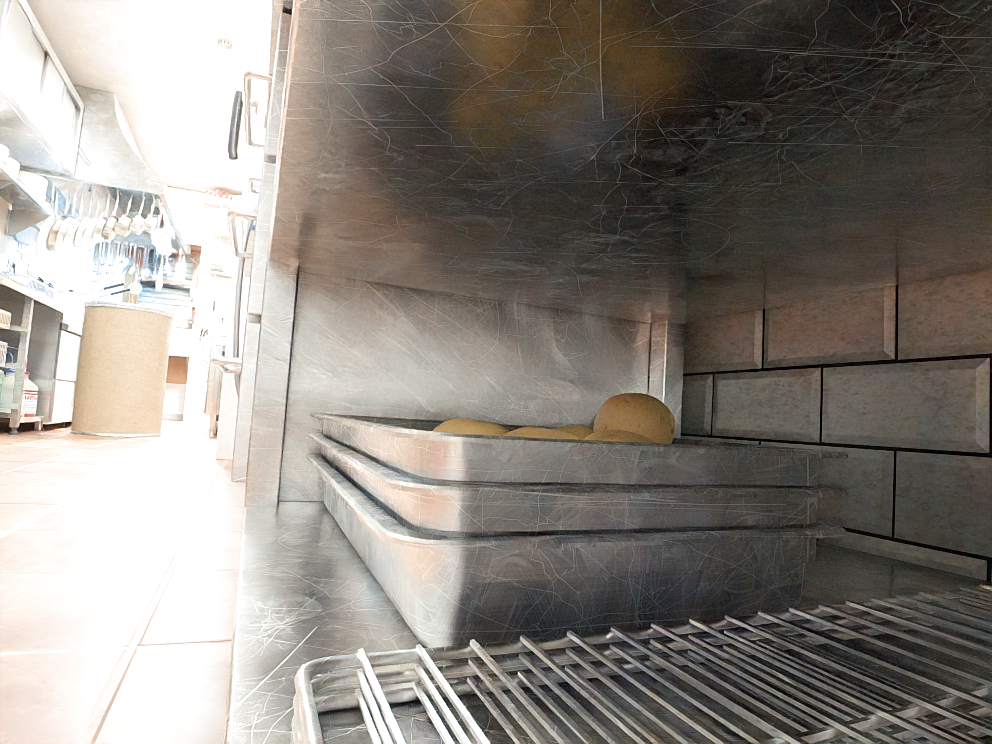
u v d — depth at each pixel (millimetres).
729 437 912
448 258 662
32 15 3603
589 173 412
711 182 412
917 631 379
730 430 906
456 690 257
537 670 255
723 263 609
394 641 317
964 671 252
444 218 527
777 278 652
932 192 398
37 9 3839
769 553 375
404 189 463
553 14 250
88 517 1337
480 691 248
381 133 371
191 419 6978
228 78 4647
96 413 3834
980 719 223
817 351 773
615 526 331
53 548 1050
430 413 837
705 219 486
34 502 1455
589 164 397
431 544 278
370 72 303
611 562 328
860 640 358
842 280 640
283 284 728
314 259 702
